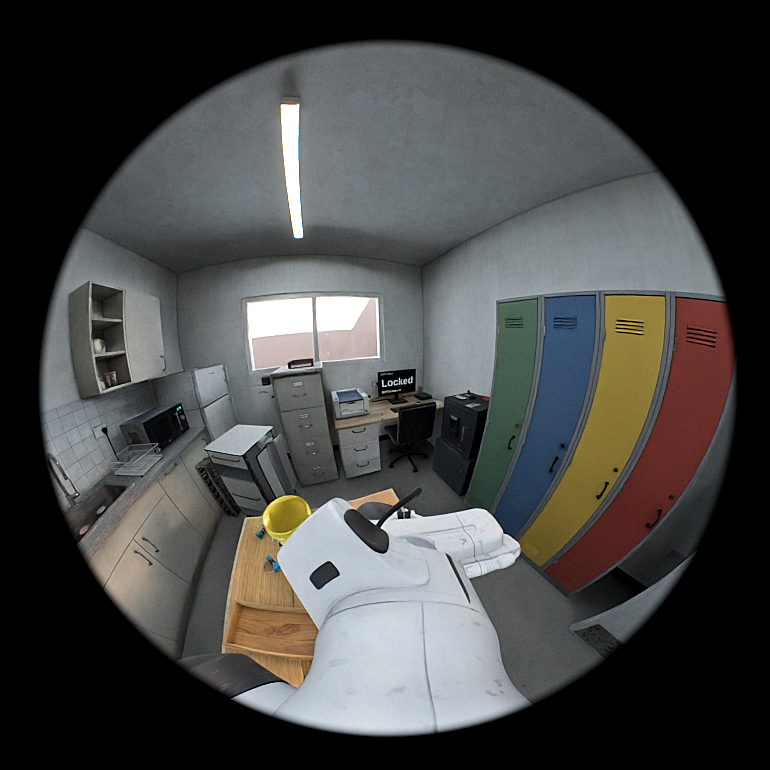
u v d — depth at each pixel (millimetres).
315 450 1547
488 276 1251
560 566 417
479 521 127
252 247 1110
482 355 1526
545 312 611
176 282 915
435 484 1644
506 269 1065
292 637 136
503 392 941
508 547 87
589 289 546
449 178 593
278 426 1904
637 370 258
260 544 415
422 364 2537
